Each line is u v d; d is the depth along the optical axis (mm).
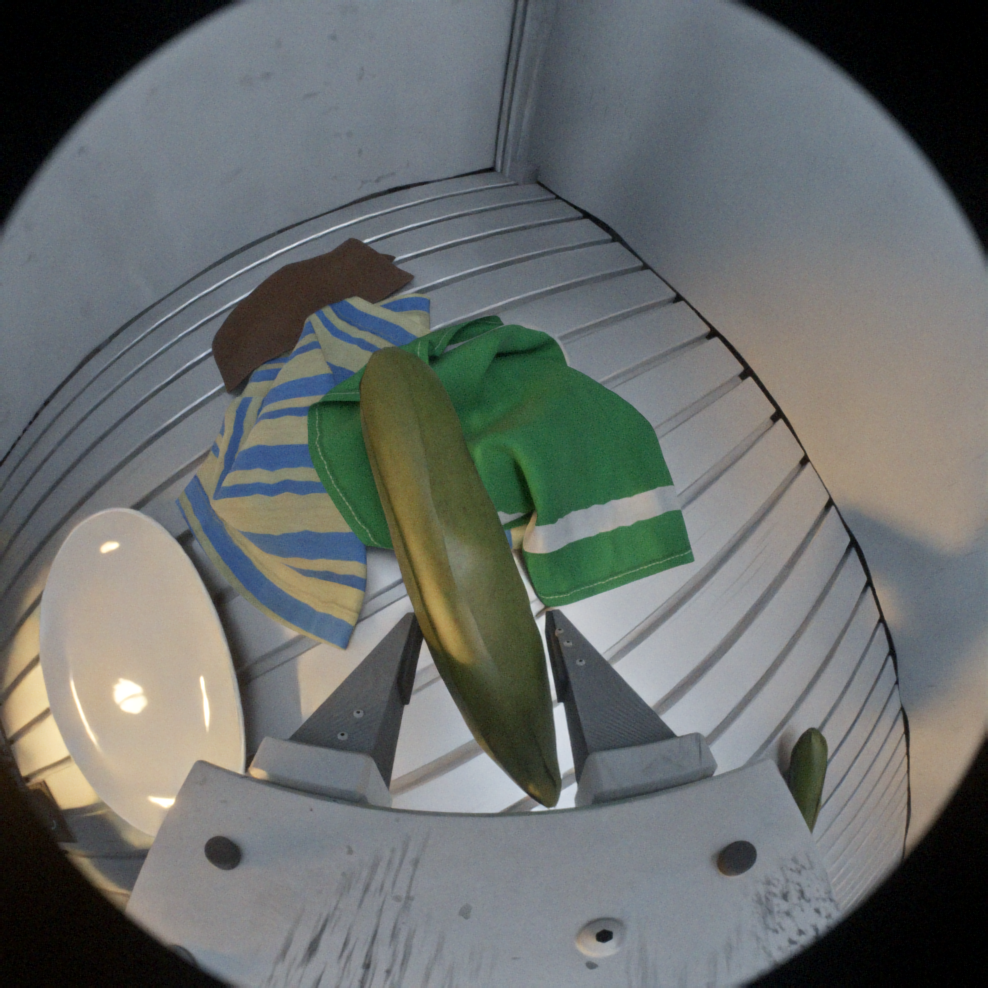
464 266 307
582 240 340
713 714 200
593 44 167
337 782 54
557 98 263
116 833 104
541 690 102
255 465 180
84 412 230
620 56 164
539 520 193
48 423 221
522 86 250
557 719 196
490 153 370
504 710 96
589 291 310
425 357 215
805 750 163
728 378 295
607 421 242
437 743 187
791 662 214
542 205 361
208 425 237
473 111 291
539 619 216
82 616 168
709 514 247
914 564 187
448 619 102
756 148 152
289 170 259
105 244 174
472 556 106
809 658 215
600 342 289
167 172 167
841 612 230
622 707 76
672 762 56
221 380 250
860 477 227
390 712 82
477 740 100
